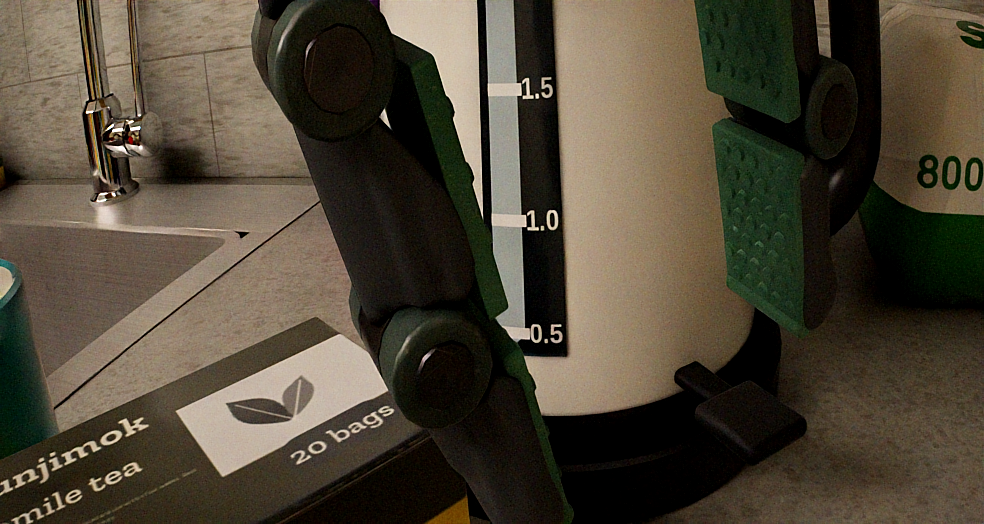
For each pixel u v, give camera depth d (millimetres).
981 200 308
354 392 179
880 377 302
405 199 101
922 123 311
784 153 132
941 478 238
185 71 667
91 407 342
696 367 250
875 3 264
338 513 150
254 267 485
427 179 100
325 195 104
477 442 117
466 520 175
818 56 127
